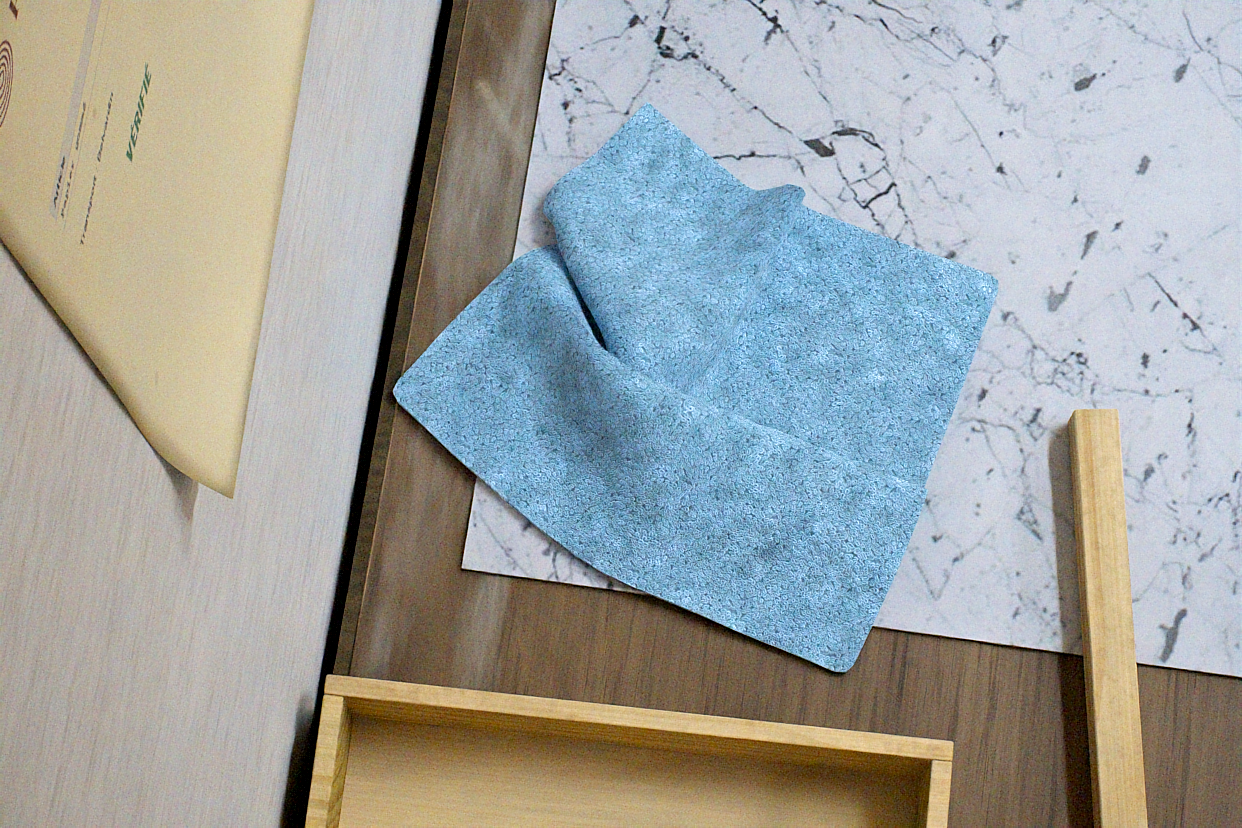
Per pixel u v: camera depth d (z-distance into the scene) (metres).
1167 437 1.174
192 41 0.723
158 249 0.718
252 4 0.797
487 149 1.213
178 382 0.768
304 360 0.996
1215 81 1.221
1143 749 1.138
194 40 0.725
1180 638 1.149
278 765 1.073
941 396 1.174
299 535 1.044
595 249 1.173
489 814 1.124
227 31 0.772
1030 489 1.167
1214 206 1.204
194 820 0.900
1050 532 1.162
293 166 0.914
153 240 0.710
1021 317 1.189
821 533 1.148
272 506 0.970
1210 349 1.185
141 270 0.700
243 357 0.811
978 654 1.149
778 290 1.187
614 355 1.152
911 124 1.214
